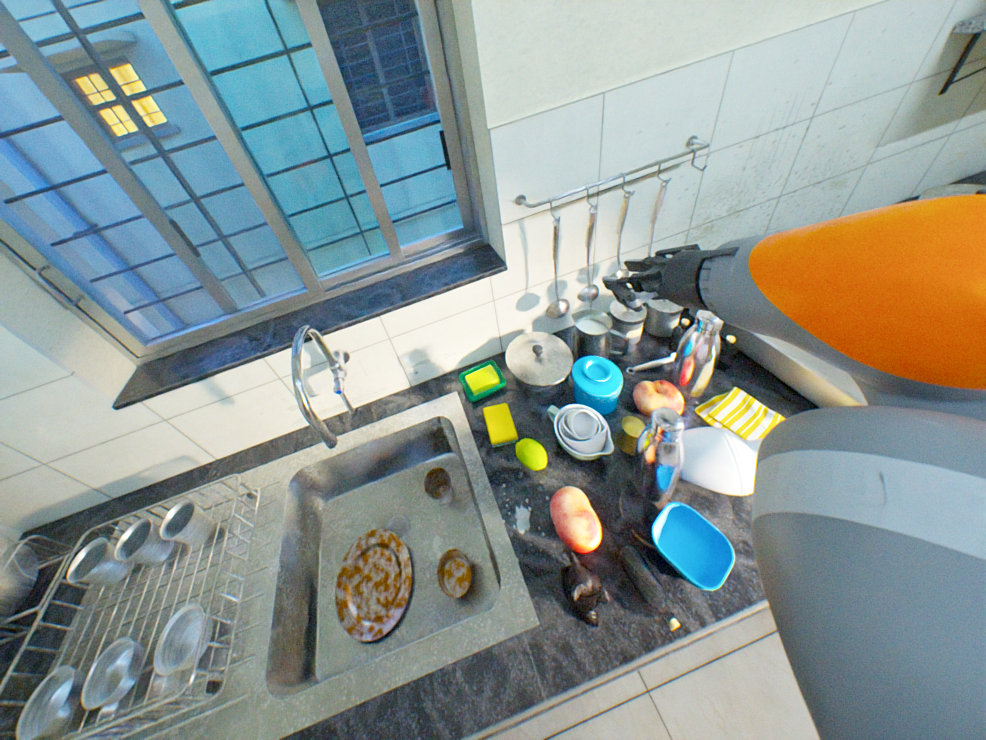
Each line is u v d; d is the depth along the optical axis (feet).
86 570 2.313
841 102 2.662
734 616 1.655
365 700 1.717
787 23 2.231
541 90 2.065
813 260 0.836
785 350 2.321
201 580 2.321
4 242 2.090
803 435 0.593
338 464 2.890
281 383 2.771
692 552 1.854
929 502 0.440
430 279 2.755
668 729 2.908
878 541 0.444
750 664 3.069
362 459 2.933
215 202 2.288
